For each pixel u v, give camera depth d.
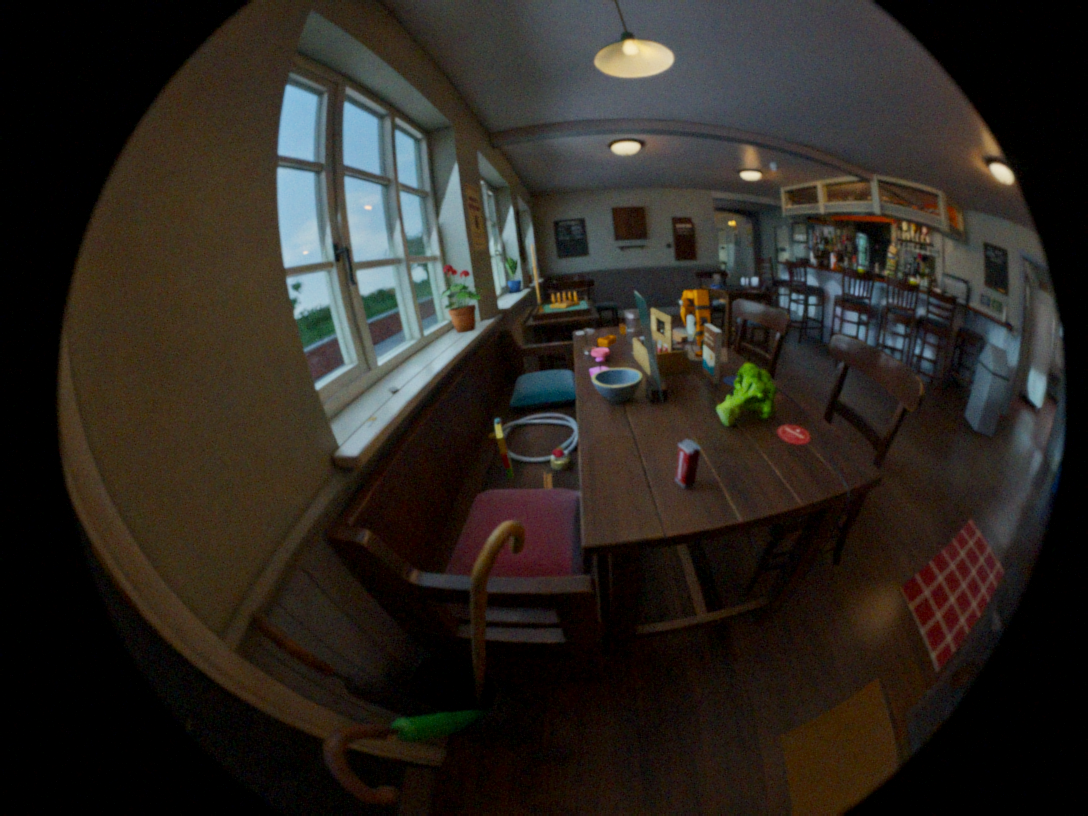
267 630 0.193
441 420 0.984
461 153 1.381
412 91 0.773
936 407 1.530
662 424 0.795
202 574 0.169
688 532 0.471
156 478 0.135
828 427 0.642
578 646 0.581
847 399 2.055
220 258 0.250
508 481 1.113
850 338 0.835
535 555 0.680
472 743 0.533
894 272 2.644
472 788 0.362
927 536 0.698
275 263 0.381
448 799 0.300
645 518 0.518
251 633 0.201
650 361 0.961
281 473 0.394
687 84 1.226
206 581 0.172
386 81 0.633
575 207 4.893
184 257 0.173
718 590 0.993
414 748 0.385
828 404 0.962
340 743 0.112
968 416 1.140
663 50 0.577
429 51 0.738
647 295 5.521
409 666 0.583
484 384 1.534
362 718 0.326
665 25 0.650
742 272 7.940
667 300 5.542
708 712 0.557
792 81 0.817
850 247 4.148
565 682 0.745
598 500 0.578
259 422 0.359
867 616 0.594
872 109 0.623
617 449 0.723
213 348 0.262
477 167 1.695
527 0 0.500
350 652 0.411
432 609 0.532
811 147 1.726
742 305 1.587
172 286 0.163
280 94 0.221
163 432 0.161
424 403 1.000
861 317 2.665
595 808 0.299
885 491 1.097
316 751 0.154
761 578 0.979
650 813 0.247
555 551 0.690
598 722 0.607
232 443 0.295
